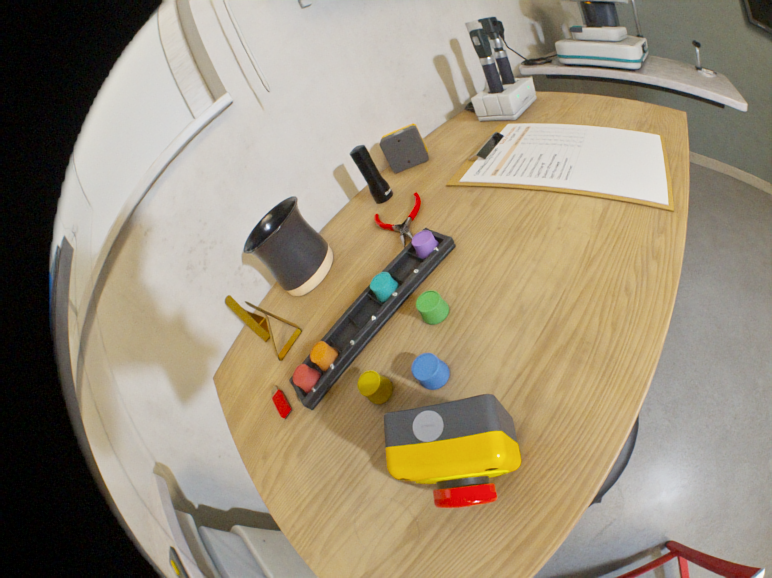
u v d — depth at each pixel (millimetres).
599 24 507
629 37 626
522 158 423
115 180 159
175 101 223
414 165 519
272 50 271
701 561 229
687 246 1063
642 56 543
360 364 290
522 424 212
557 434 198
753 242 927
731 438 572
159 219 232
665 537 477
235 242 372
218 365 383
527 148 440
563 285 276
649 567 367
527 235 328
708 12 474
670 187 305
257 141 341
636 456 697
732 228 1018
